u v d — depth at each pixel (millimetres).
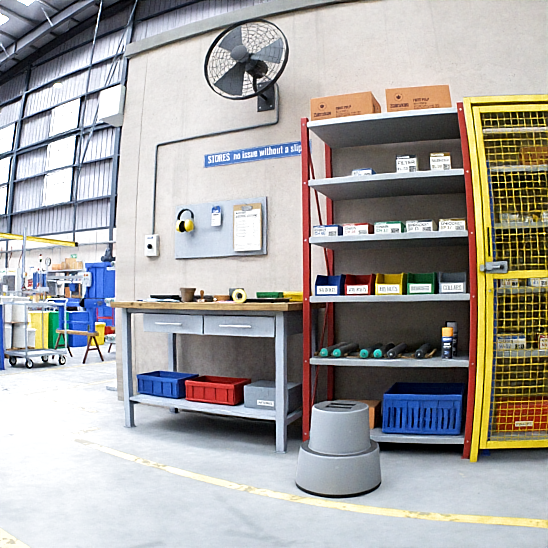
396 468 2356
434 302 3040
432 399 2549
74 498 1859
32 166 18441
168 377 3518
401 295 2617
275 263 3513
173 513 1820
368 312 3217
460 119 2518
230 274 3656
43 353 5597
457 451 2531
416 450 2636
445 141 3057
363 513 1819
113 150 16411
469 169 2490
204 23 3879
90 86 17292
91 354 7274
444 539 1497
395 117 2682
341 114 2923
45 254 17328
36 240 13301
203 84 3875
